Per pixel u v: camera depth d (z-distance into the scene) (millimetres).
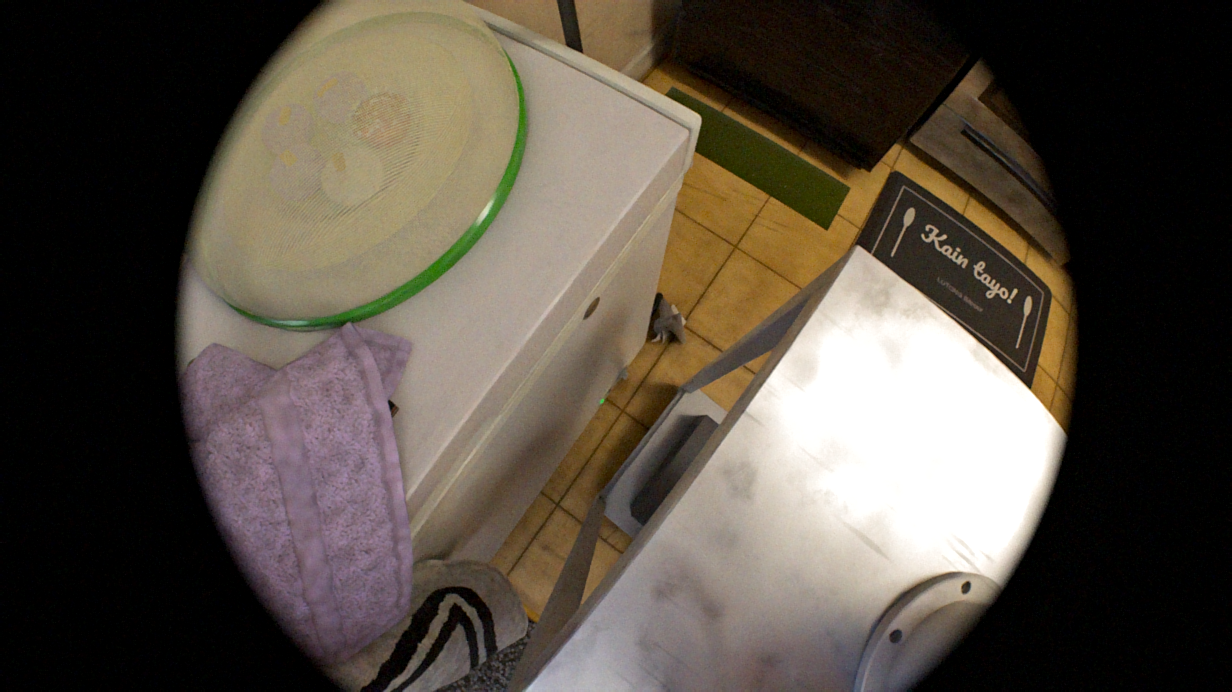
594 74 312
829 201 1235
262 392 196
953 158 1182
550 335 298
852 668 195
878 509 216
